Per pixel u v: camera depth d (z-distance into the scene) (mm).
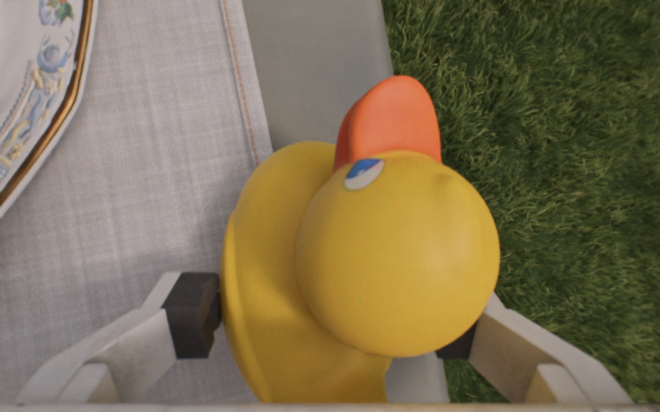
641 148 988
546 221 926
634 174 969
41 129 104
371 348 68
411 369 143
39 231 130
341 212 65
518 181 952
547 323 917
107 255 132
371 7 160
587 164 967
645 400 905
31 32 115
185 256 135
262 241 97
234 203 139
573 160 976
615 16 1026
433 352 146
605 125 999
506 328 81
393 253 59
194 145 139
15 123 107
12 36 125
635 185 980
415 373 143
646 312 951
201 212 137
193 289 93
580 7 1010
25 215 130
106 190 134
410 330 61
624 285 952
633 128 972
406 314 60
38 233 130
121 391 80
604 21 1036
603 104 1006
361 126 74
